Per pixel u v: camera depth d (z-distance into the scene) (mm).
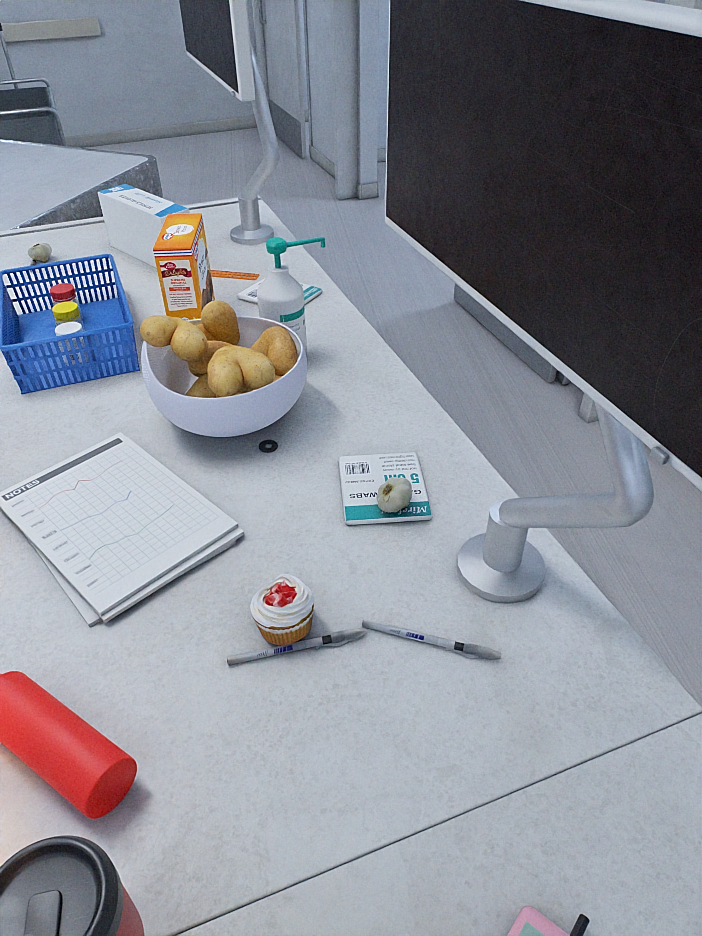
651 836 579
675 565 2196
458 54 538
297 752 641
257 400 913
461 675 700
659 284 402
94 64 5596
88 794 566
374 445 991
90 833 589
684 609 2062
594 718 662
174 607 773
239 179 5195
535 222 498
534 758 633
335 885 555
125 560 804
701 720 659
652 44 366
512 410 2857
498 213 540
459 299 3548
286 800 607
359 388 1105
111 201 1467
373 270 3922
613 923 531
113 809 604
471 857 569
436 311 3532
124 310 1216
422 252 682
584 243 455
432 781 618
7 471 960
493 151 526
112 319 1291
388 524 868
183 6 1446
